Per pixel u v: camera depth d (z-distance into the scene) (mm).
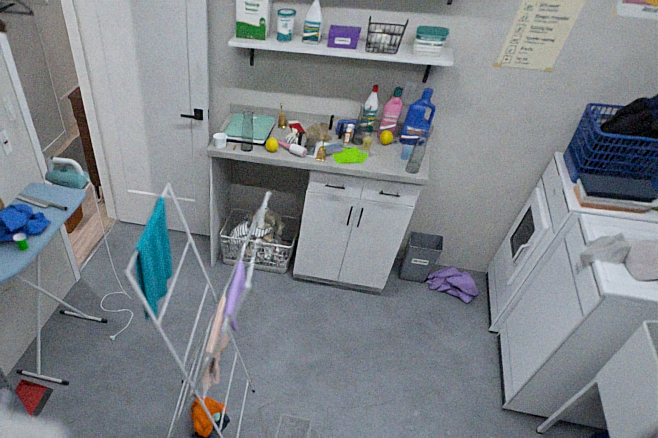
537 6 2323
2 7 3654
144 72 2974
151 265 1720
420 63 2461
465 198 3153
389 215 2870
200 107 3041
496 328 3111
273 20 2673
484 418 2746
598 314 2109
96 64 3011
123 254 3710
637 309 2039
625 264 2124
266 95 2994
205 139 3200
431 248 3402
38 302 2750
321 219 3019
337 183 2804
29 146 2670
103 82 3089
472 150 2913
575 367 2377
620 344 2200
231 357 3049
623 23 2288
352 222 2975
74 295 3423
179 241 3807
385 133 2774
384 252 3080
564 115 2643
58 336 3175
